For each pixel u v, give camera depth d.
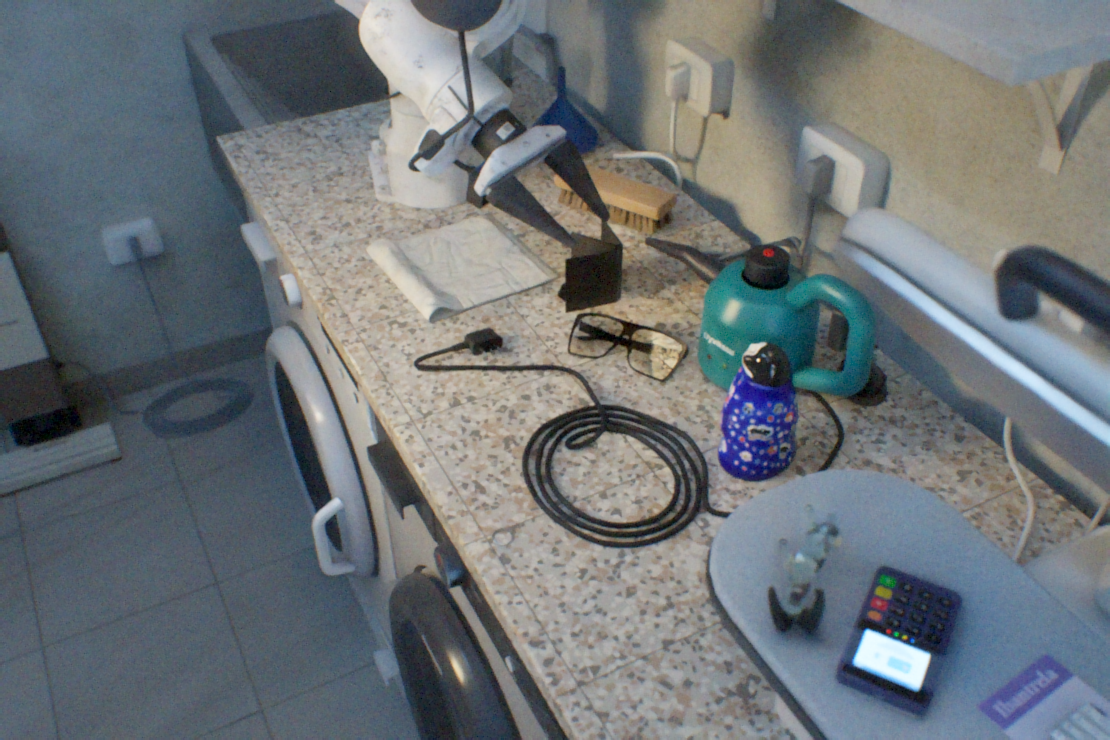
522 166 1.171
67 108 2.233
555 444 1.198
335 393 1.651
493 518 1.120
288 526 2.322
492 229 1.554
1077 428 0.627
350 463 1.652
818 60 1.338
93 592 2.190
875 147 1.293
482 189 1.139
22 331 2.254
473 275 1.463
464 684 1.250
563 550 1.085
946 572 0.915
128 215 2.421
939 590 0.881
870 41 1.248
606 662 0.981
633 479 1.162
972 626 0.872
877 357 1.321
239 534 2.306
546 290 1.440
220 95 2.022
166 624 2.125
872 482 0.999
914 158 1.240
